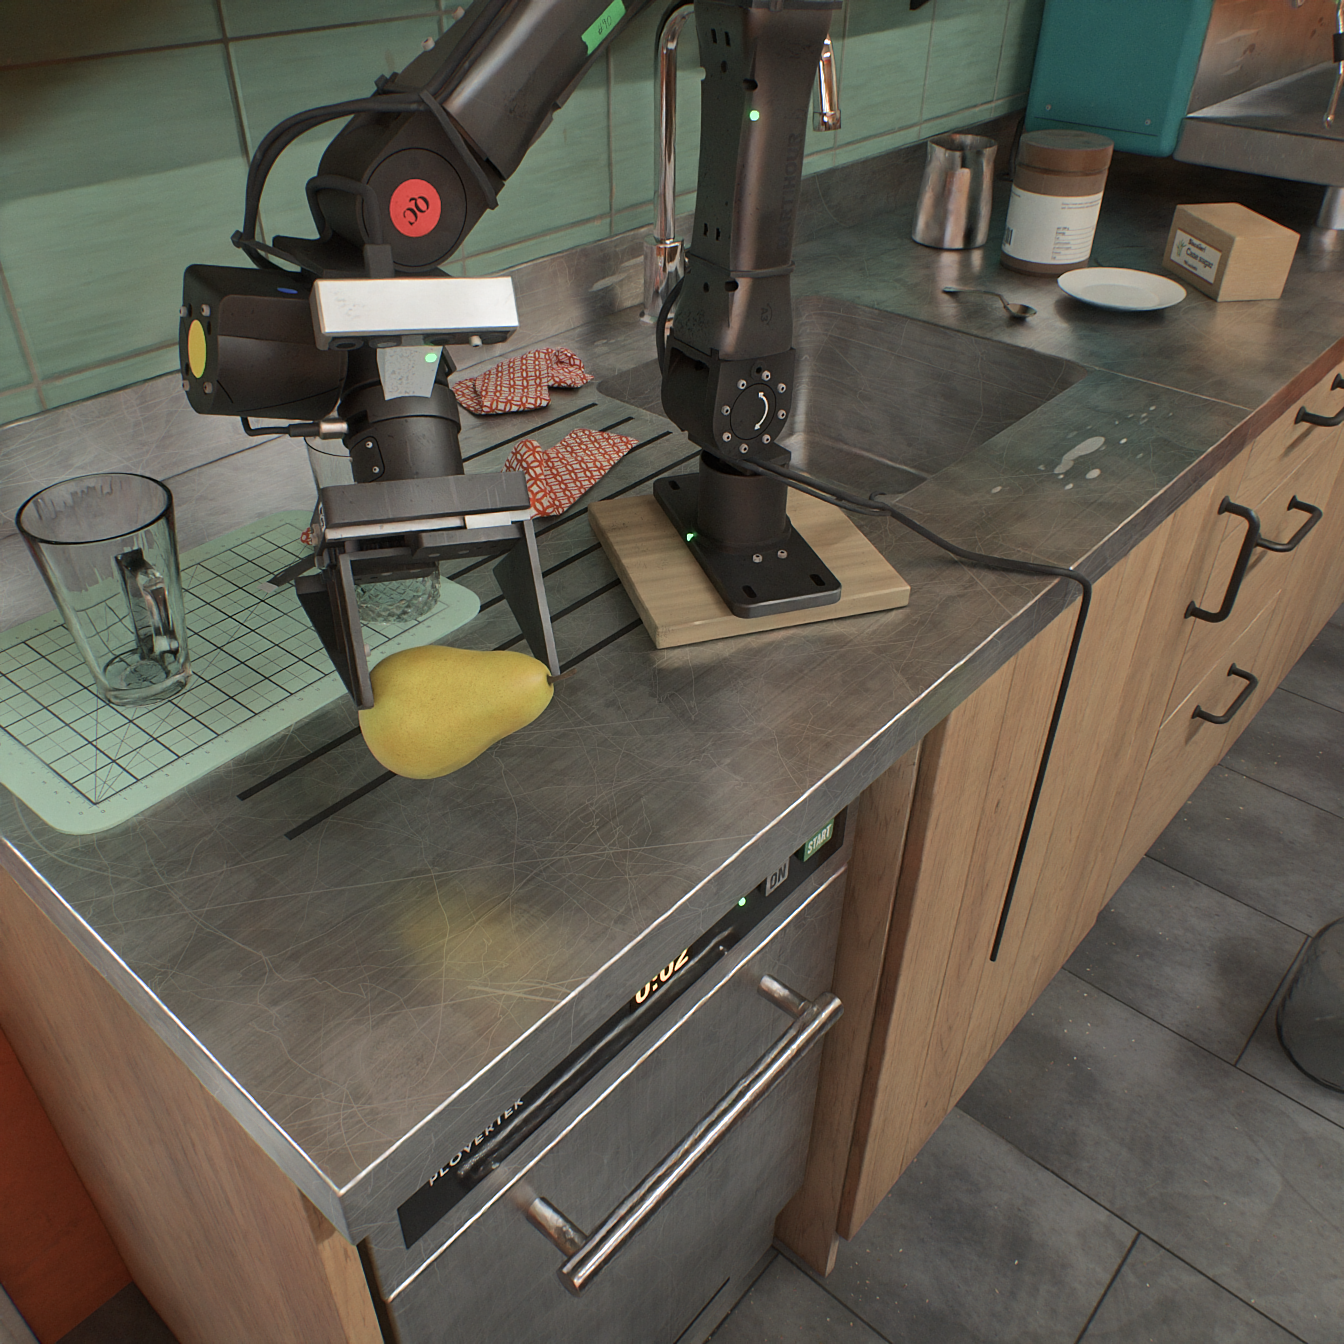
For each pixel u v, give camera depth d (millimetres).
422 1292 681
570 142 1123
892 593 780
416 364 561
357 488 552
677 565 803
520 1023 517
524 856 601
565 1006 528
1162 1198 1398
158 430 917
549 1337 855
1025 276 1365
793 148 656
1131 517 897
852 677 727
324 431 584
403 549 584
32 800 629
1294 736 2103
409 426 578
